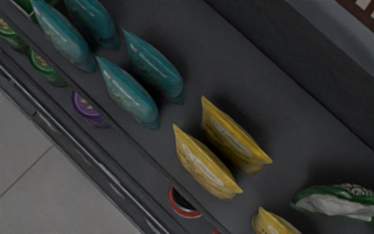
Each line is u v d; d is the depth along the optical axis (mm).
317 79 828
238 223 851
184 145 743
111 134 1094
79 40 794
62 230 1989
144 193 1063
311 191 742
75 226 1991
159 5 930
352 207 752
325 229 847
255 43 908
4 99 2097
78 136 1356
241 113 888
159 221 1337
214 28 919
